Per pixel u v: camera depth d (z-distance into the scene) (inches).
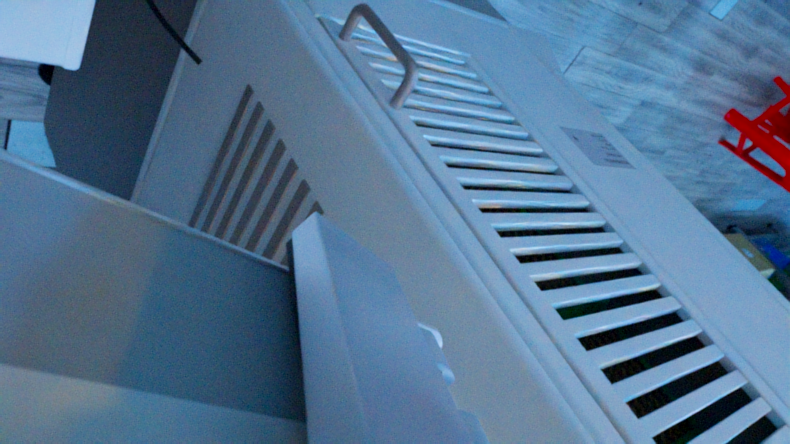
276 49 19.44
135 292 2.30
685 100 106.41
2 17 10.57
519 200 18.18
